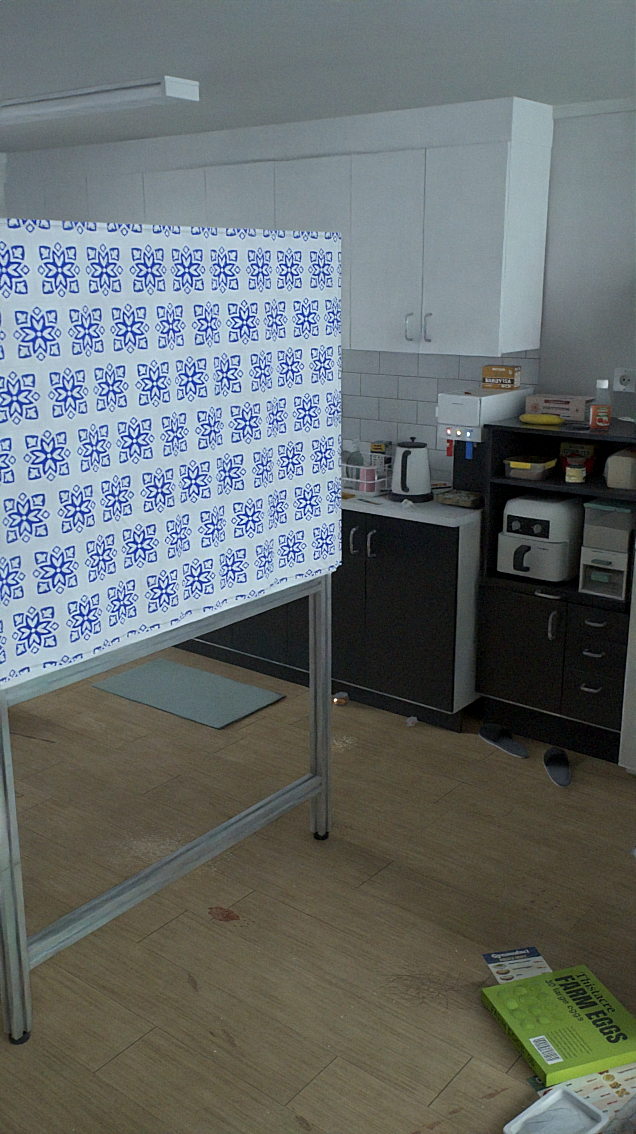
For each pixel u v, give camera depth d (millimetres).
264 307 2666
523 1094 2323
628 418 3898
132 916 2957
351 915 2955
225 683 4598
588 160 3839
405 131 3927
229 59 2983
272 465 2805
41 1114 2277
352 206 4116
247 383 2659
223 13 2454
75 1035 2505
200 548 2639
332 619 4304
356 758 3899
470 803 3569
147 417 2419
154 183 4743
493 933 2875
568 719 3935
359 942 2838
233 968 2736
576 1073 2362
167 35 2682
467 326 3914
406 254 4011
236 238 2554
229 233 2539
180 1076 2377
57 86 3423
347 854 3261
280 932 2882
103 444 2334
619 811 3516
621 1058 2396
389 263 4066
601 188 3830
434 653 4019
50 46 2817
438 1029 2517
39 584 2264
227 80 3310
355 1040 2482
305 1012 2575
